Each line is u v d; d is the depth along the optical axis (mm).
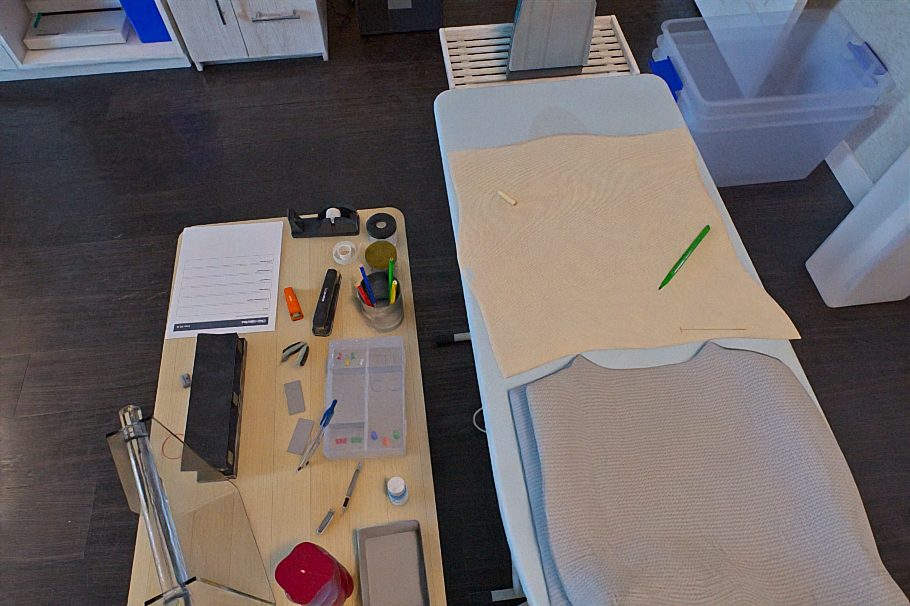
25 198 1961
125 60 2199
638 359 664
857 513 533
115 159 2053
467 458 1513
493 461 608
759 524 552
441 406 1586
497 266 728
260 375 1142
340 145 2089
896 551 1401
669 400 628
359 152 2071
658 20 2468
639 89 898
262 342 1179
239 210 1935
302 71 2296
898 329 1710
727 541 546
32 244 1862
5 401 1591
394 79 2272
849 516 530
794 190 1984
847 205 1951
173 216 1922
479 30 993
